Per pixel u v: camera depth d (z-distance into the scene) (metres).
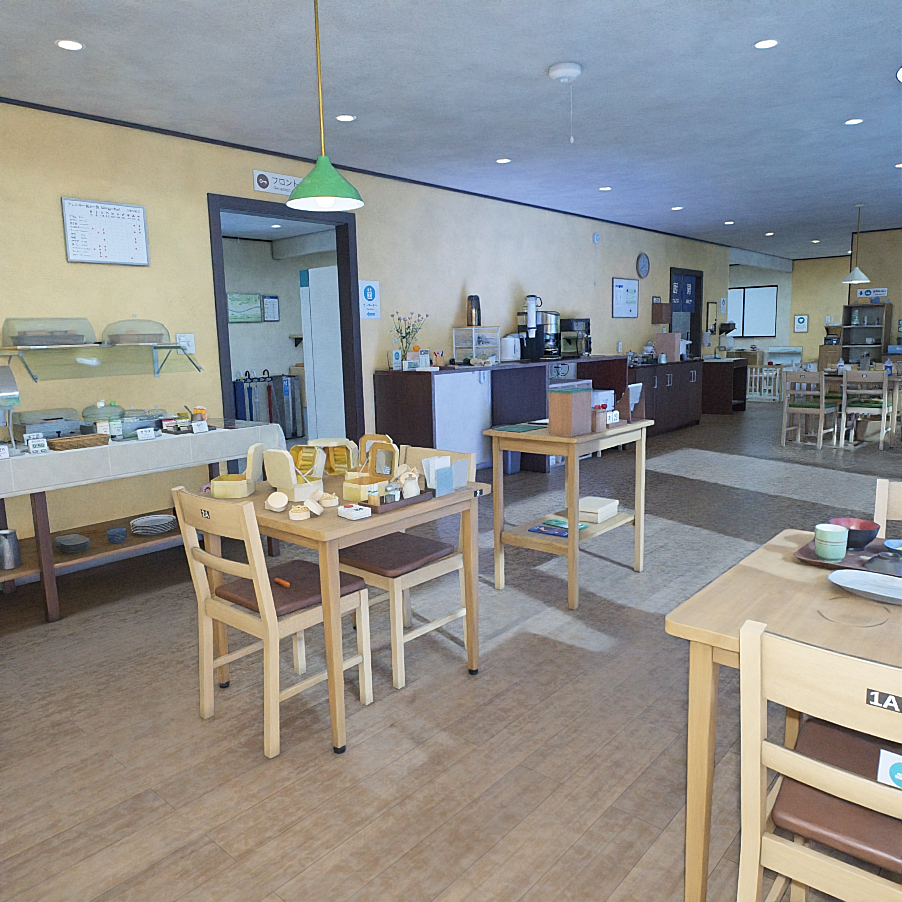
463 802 1.926
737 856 1.696
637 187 6.228
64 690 2.609
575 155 5.038
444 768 2.081
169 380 4.319
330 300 5.733
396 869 1.688
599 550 4.114
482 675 2.645
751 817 1.173
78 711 2.457
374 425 5.628
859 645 1.196
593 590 3.481
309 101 3.732
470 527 2.553
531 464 6.506
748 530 4.431
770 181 6.102
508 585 3.584
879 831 1.135
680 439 8.155
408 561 2.583
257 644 2.536
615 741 2.193
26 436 3.457
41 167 3.690
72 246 3.831
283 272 9.111
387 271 5.594
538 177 5.725
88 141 3.852
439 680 2.615
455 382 6.321
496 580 3.524
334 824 1.852
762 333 13.931
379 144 4.611
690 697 1.359
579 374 7.779
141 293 4.144
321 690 2.564
